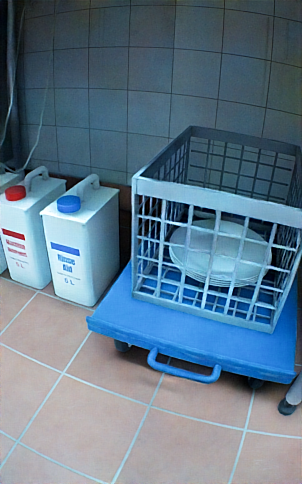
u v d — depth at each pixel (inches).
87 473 18.36
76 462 19.07
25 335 29.03
